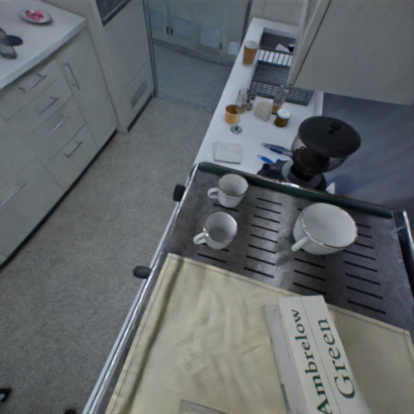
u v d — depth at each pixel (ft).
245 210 1.540
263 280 1.296
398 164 1.979
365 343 1.189
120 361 1.046
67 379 4.619
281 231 1.480
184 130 8.737
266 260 1.362
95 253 5.889
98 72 6.491
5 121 4.526
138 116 8.773
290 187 1.648
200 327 1.136
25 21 5.255
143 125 8.628
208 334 1.124
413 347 1.209
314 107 4.896
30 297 5.272
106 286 5.498
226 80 10.765
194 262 1.306
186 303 1.187
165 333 1.110
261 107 4.418
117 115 7.697
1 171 4.675
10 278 5.445
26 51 4.762
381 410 1.067
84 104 6.239
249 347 1.116
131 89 7.681
